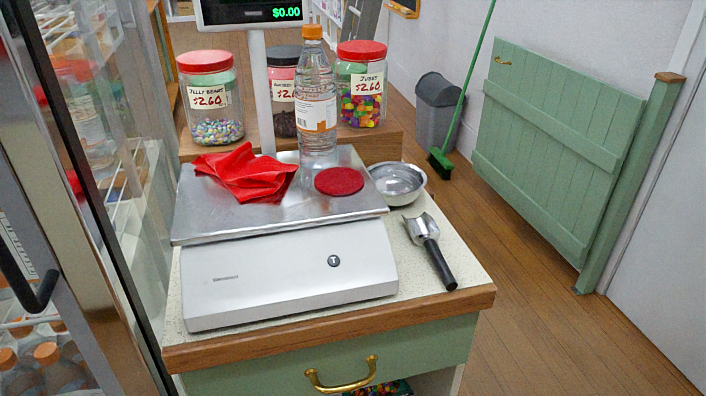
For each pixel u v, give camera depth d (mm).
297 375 673
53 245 432
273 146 818
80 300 476
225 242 616
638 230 1668
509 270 2029
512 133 2153
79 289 468
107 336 514
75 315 516
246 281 589
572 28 1852
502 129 2228
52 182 397
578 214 1803
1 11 321
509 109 2144
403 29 3745
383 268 623
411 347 709
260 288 587
